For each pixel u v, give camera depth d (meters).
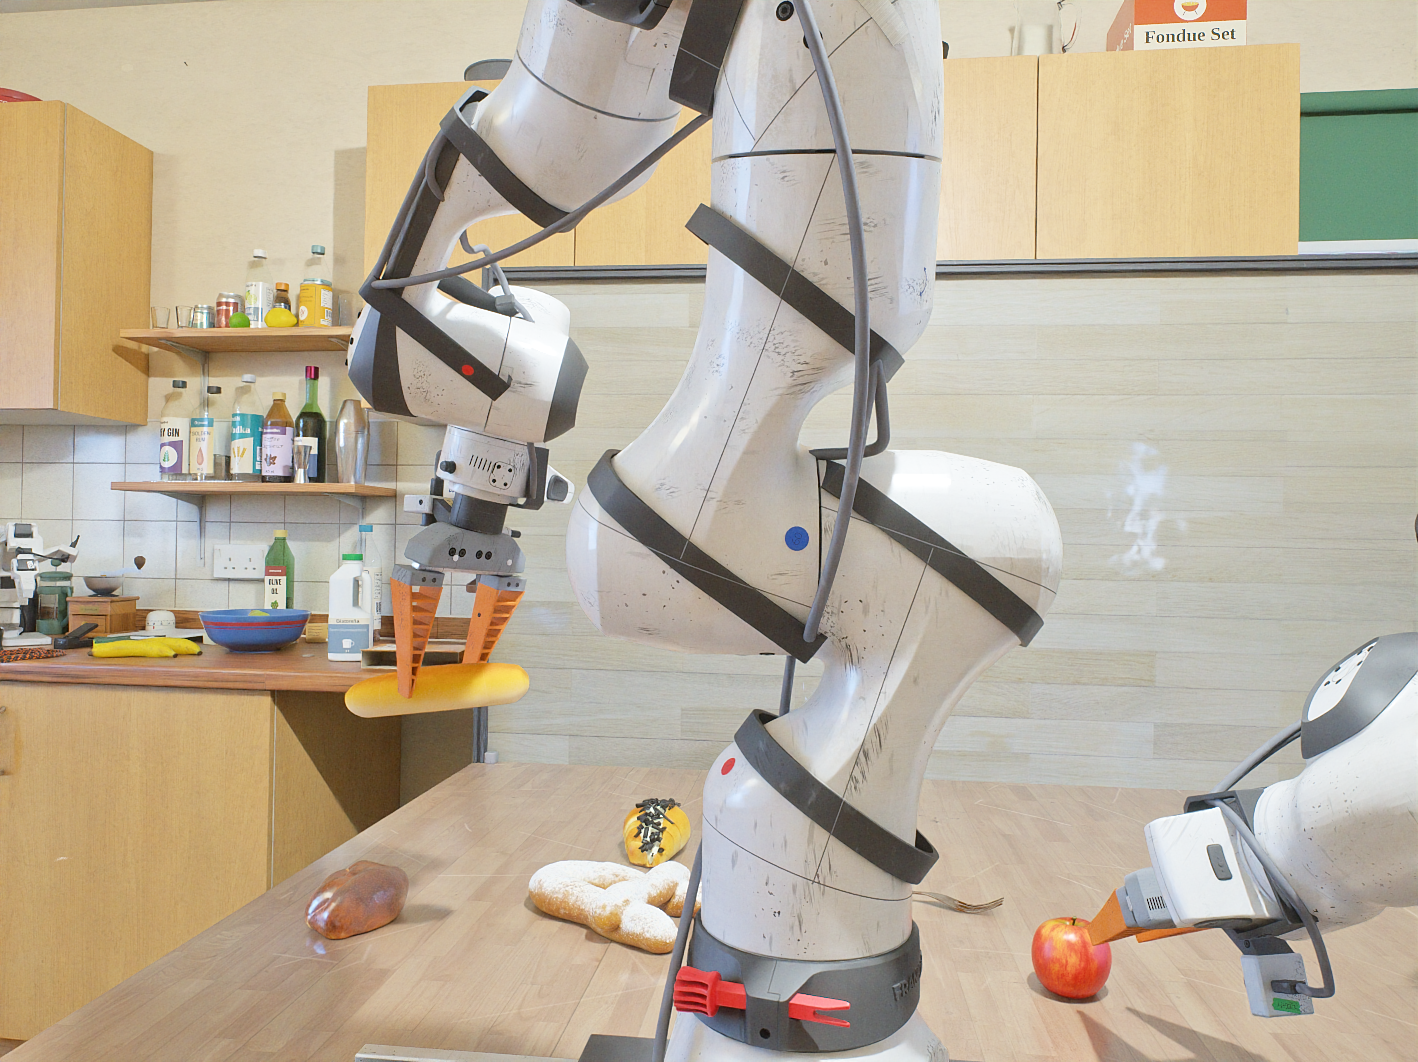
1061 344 1.651
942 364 1.672
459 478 0.871
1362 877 0.551
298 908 1.042
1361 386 1.599
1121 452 1.638
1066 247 2.037
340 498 2.450
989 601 0.481
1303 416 1.608
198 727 1.971
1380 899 0.555
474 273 2.201
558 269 1.726
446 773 2.528
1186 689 1.623
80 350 2.410
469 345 0.767
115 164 2.516
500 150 0.641
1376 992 0.884
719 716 1.706
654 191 2.150
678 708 1.714
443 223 0.685
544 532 1.743
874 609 0.481
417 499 0.935
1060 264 1.638
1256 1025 0.818
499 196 0.662
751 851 0.487
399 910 1.012
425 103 2.220
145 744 1.985
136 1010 0.813
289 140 2.604
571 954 0.937
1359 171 2.246
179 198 2.643
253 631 2.151
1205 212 2.002
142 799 1.985
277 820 1.980
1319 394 1.606
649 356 1.726
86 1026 0.785
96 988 1.993
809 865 0.478
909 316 0.464
